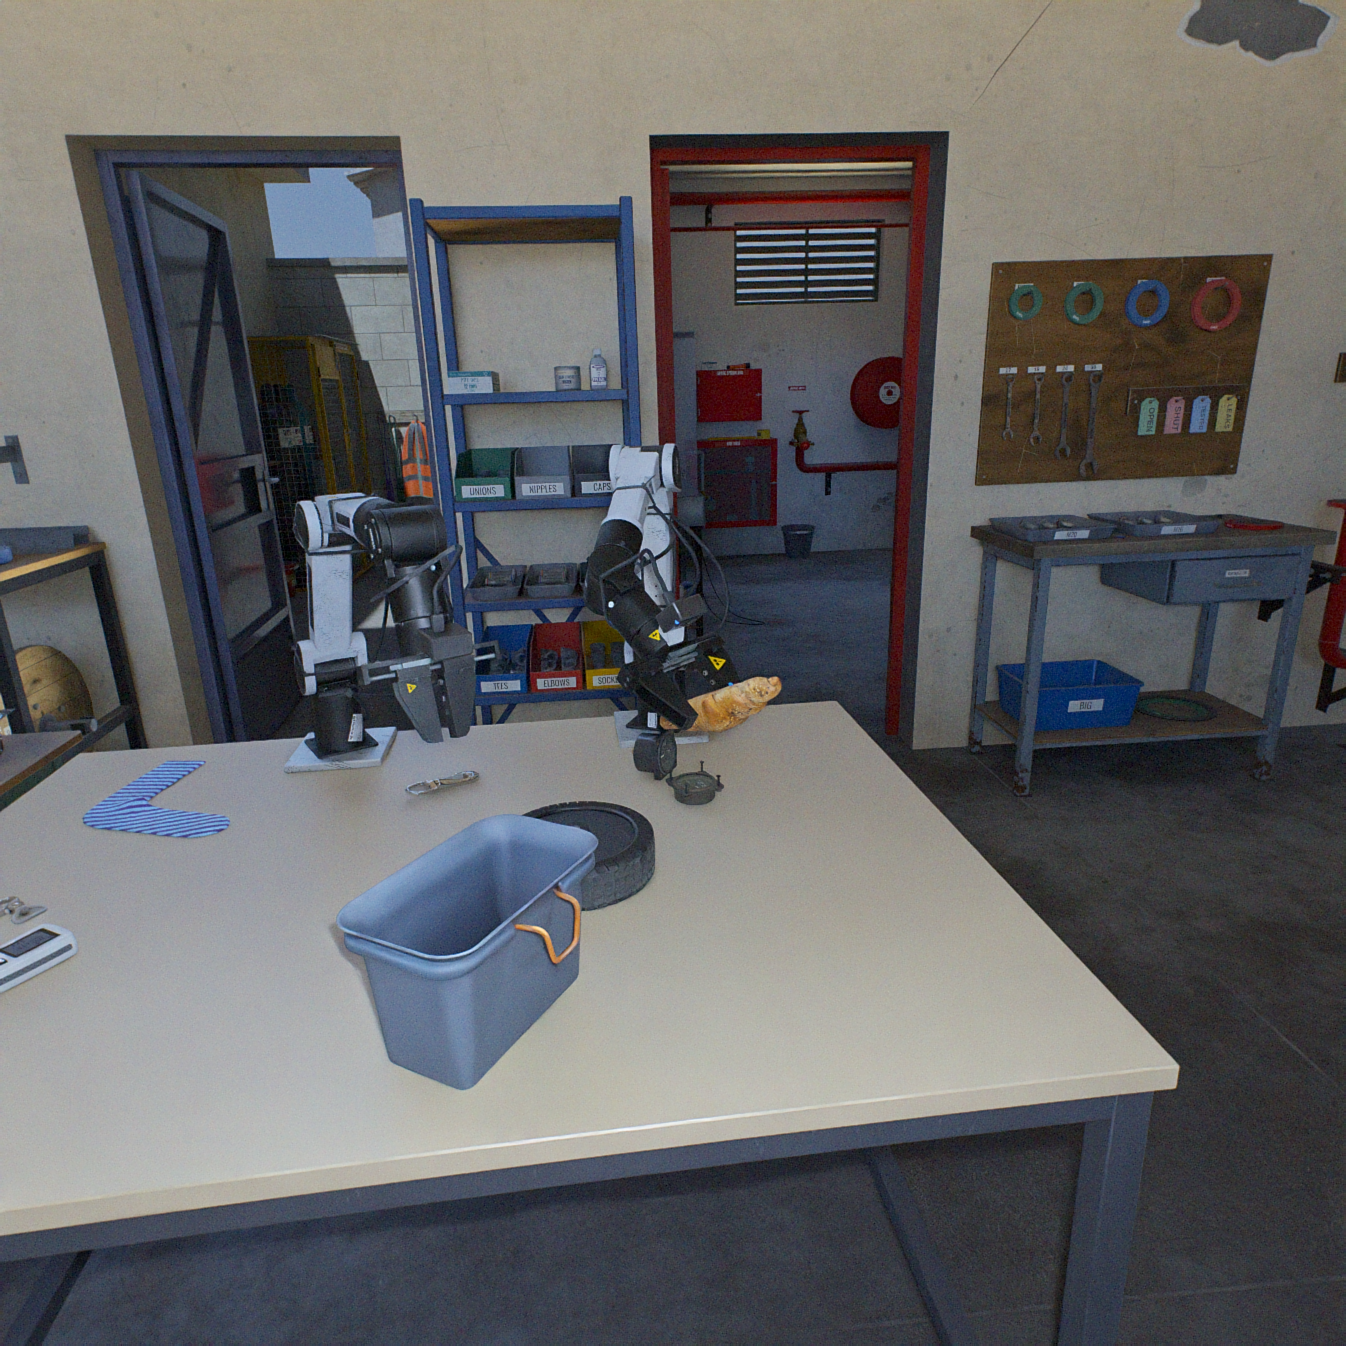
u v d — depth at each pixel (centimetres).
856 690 416.4
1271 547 285.7
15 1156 65.7
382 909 72.0
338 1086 71.0
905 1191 131.4
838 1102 67.8
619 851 97.0
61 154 264.3
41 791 128.2
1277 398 318.5
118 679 304.4
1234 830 277.7
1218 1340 132.0
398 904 73.4
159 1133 67.2
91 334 278.7
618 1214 154.0
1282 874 252.7
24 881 103.8
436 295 284.0
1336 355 315.9
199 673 328.2
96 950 90.0
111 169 280.1
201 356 339.9
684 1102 68.2
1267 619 338.2
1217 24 281.6
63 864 107.3
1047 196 291.8
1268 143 293.3
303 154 283.3
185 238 333.4
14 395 281.8
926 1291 118.3
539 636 314.4
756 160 296.5
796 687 423.2
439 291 279.4
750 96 275.6
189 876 103.6
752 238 711.5
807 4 269.9
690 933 89.4
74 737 163.3
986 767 328.8
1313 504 331.5
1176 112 288.0
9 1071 74.1
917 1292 139.6
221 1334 136.9
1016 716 316.6
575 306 288.5
